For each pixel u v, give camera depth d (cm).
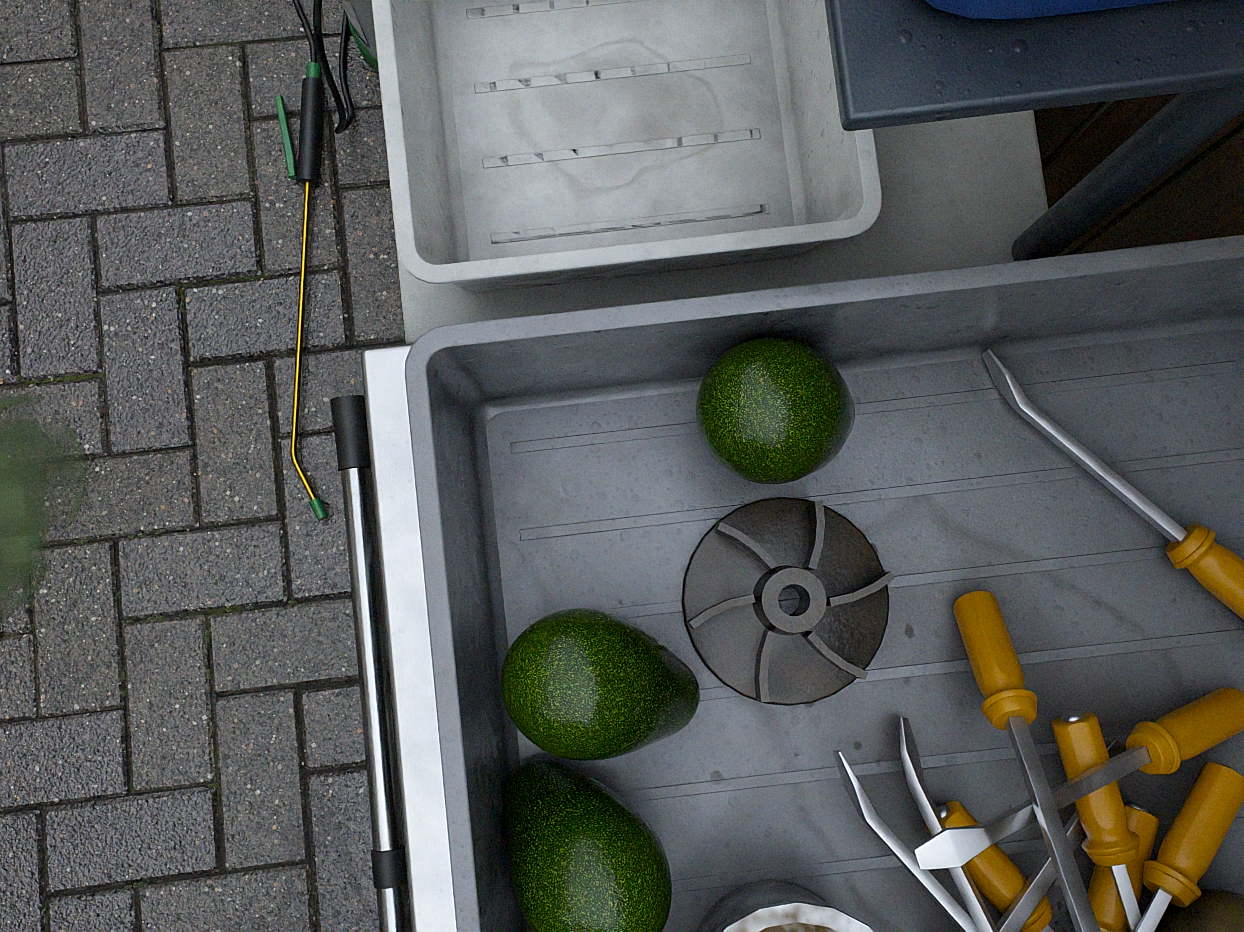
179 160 147.9
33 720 140.4
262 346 145.3
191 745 140.0
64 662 140.9
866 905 60.4
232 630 141.5
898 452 63.0
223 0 150.3
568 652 52.5
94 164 147.8
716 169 68.0
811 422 53.2
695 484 62.8
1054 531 62.6
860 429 63.1
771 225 67.7
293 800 139.3
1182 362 63.6
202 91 148.8
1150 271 54.0
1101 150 109.4
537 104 68.4
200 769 139.7
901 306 54.8
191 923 137.7
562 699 52.0
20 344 145.3
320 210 147.2
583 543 62.4
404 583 62.5
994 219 68.2
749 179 68.0
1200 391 63.5
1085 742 57.1
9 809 139.3
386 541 62.8
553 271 58.3
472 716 53.6
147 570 142.3
